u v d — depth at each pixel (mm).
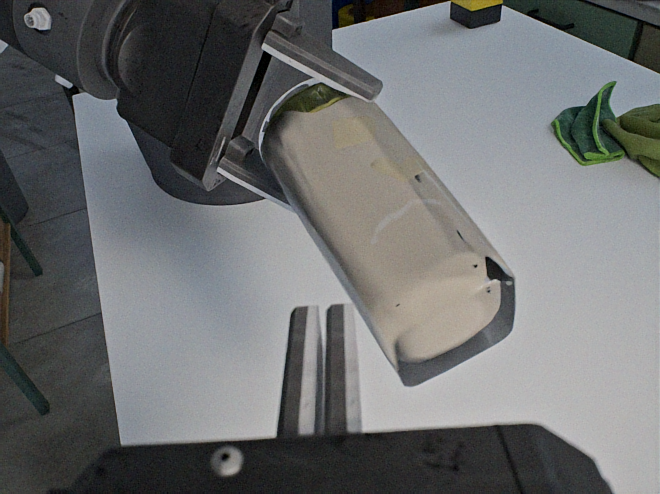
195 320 510
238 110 292
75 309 1677
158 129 300
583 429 396
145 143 616
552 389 423
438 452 106
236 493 103
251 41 256
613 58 843
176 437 421
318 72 266
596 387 420
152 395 452
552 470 101
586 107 675
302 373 144
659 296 482
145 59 282
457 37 958
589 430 395
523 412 410
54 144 2491
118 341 499
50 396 1441
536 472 100
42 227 2014
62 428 1364
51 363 1525
